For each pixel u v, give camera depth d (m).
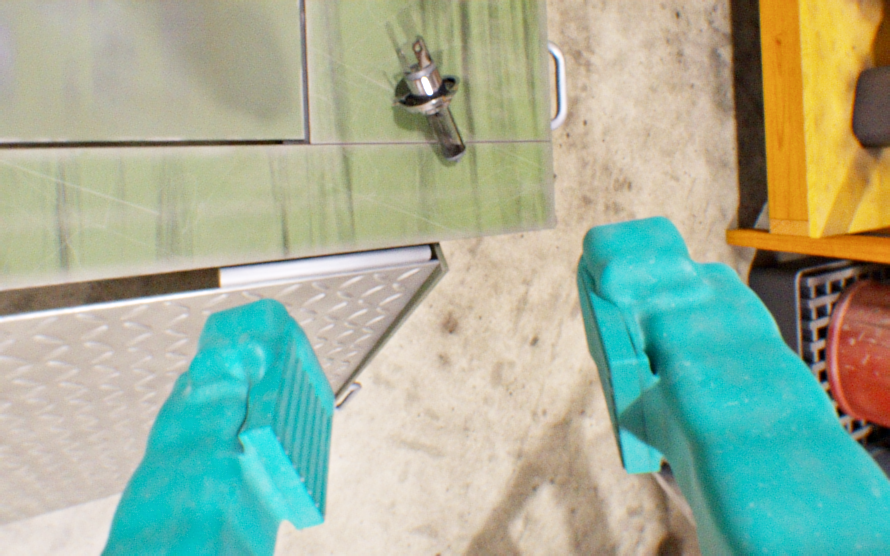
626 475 1.193
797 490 0.082
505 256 1.057
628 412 0.115
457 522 0.992
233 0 0.308
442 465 0.981
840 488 0.080
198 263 0.296
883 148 1.325
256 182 0.311
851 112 1.259
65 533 0.717
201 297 0.311
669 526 1.252
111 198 0.278
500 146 0.392
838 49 1.239
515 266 1.067
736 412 0.096
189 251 0.294
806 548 0.076
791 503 0.081
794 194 1.223
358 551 0.903
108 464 0.574
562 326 1.119
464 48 0.379
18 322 0.272
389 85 0.352
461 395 1.003
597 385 1.160
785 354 0.103
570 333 1.129
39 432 0.421
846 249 1.133
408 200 0.356
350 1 0.341
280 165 0.318
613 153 1.199
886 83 1.210
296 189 0.322
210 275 0.807
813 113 1.184
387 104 0.351
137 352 0.346
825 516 0.078
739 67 1.418
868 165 1.289
